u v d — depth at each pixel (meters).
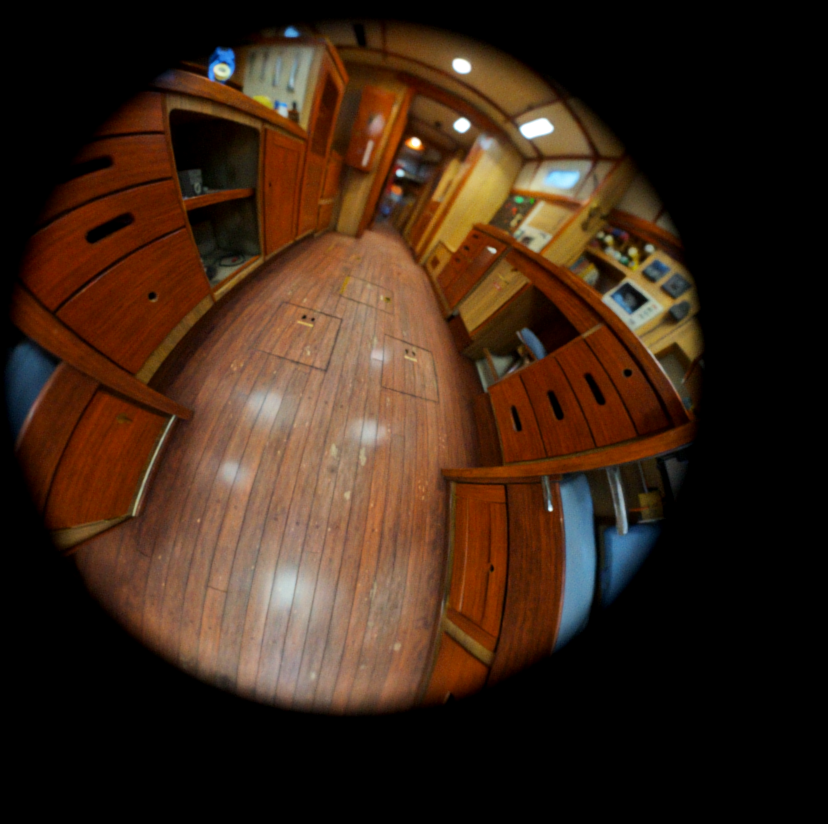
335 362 0.758
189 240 0.340
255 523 0.353
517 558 0.200
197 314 0.522
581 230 0.404
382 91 0.488
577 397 0.328
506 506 0.321
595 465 0.147
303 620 0.209
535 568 0.148
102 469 0.136
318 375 0.696
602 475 0.257
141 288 0.254
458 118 0.679
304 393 0.635
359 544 0.398
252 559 0.288
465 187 1.139
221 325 0.666
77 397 0.098
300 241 1.352
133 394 0.216
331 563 0.343
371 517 0.458
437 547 0.431
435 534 0.461
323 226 1.609
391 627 0.226
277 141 0.390
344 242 1.692
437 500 0.543
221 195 0.386
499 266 0.792
